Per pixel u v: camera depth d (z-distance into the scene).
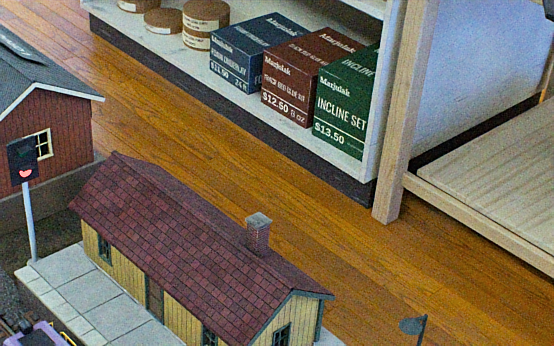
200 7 2.689
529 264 2.178
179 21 2.799
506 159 2.231
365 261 2.152
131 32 2.784
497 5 2.240
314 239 2.209
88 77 2.778
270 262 0.692
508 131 2.337
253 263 0.674
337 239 2.213
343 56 2.388
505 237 2.020
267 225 0.685
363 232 2.242
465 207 2.090
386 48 2.003
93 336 0.731
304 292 0.665
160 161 2.438
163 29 2.770
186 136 2.544
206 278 0.685
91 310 0.755
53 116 0.862
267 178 2.403
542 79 2.637
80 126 0.892
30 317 0.792
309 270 2.115
